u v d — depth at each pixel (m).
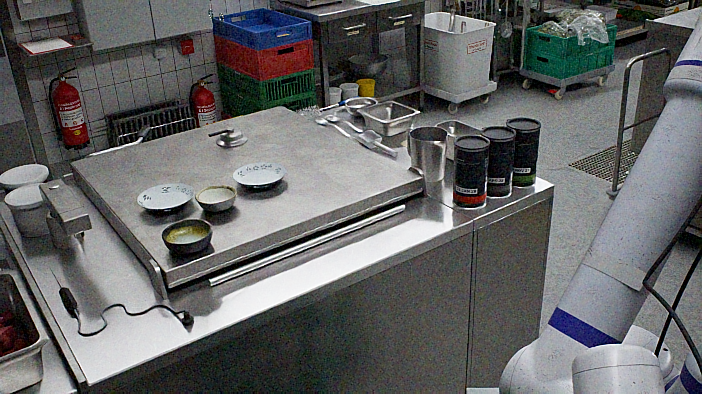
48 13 3.833
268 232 1.657
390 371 1.825
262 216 1.730
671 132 0.908
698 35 0.923
